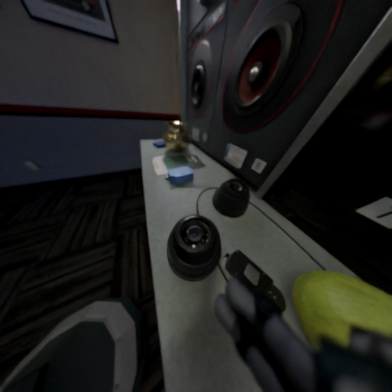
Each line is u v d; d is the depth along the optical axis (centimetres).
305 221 20.2
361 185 13.3
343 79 12.0
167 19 93.5
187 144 46.9
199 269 11.0
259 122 23.6
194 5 32.3
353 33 11.1
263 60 20.5
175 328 10.3
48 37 74.6
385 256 12.8
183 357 9.1
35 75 82.2
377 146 11.6
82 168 142.3
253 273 12.8
